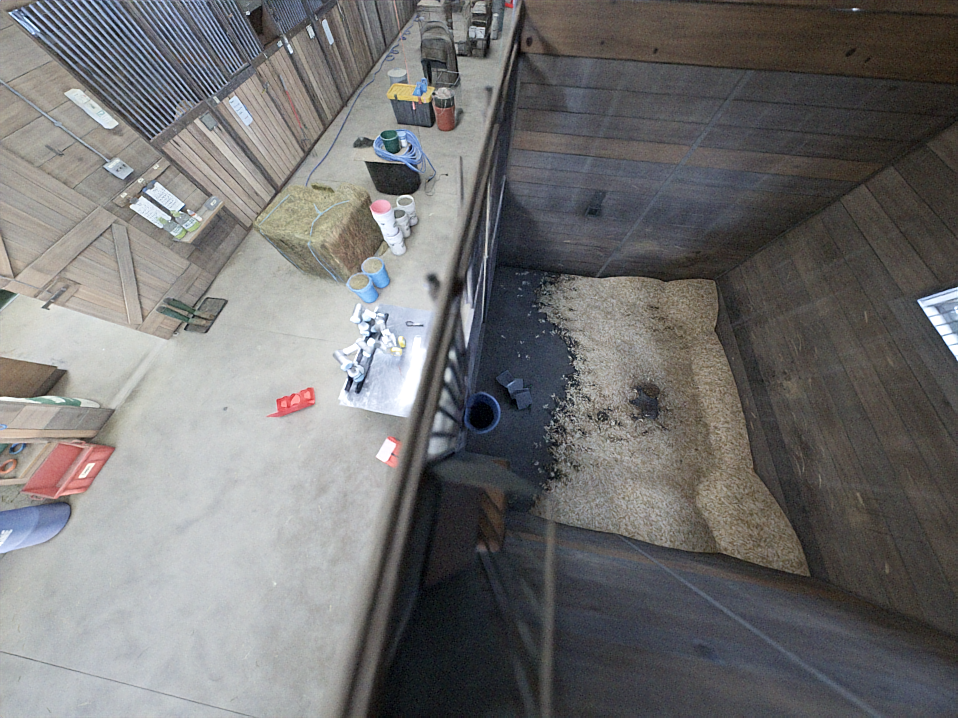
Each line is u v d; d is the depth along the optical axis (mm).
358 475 2452
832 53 1403
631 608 1090
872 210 1873
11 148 1942
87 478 2384
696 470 2476
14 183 1958
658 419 2683
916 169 1696
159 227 2805
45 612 2030
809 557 1931
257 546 2215
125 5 2378
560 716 595
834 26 1322
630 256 3018
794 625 1179
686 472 2468
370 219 3299
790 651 983
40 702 1828
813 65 1453
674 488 2410
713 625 1068
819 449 1965
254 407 2723
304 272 3507
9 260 1985
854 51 1385
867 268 1854
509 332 3120
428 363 509
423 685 569
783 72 1498
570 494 2335
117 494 2377
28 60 1956
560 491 2369
